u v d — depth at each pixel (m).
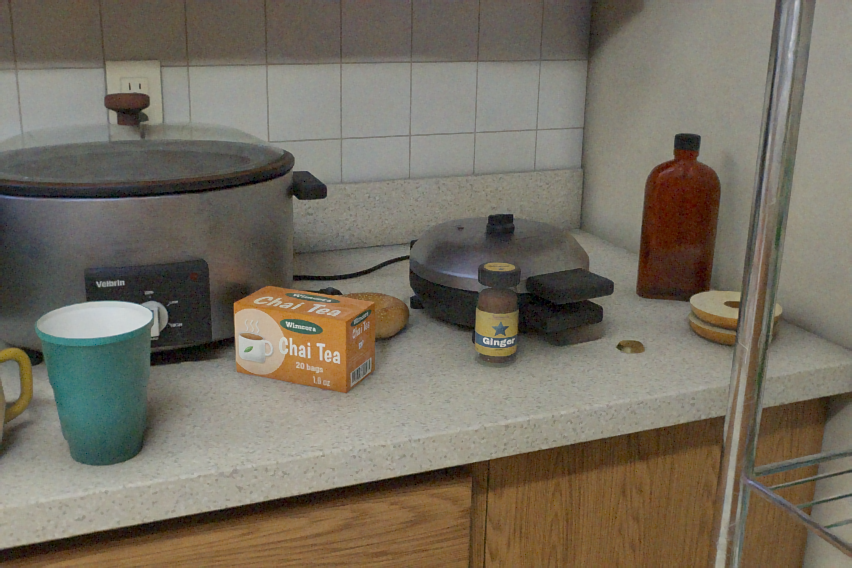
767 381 1.045
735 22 1.248
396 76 1.447
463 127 1.513
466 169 1.536
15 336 1.018
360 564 0.941
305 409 0.941
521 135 1.557
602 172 1.563
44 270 0.974
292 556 0.909
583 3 1.533
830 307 1.149
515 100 1.535
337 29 1.393
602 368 1.055
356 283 1.324
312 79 1.400
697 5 1.311
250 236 1.043
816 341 1.147
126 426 0.820
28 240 0.966
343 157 1.451
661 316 1.221
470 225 1.209
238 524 0.877
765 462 1.150
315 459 0.857
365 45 1.416
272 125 1.396
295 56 1.381
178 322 1.000
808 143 1.155
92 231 0.962
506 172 1.563
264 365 1.007
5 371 1.013
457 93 1.493
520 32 1.505
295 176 1.157
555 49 1.537
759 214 0.679
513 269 1.032
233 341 1.109
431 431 0.902
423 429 0.905
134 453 0.841
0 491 0.782
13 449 0.850
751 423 0.722
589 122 1.583
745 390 0.715
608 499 1.069
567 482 1.039
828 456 0.775
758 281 0.690
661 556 1.127
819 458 0.772
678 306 1.260
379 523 0.936
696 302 1.155
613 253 1.494
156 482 0.805
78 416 0.804
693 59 1.331
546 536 1.050
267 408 0.942
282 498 0.910
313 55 1.390
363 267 1.396
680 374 1.043
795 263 1.194
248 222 1.036
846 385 1.096
